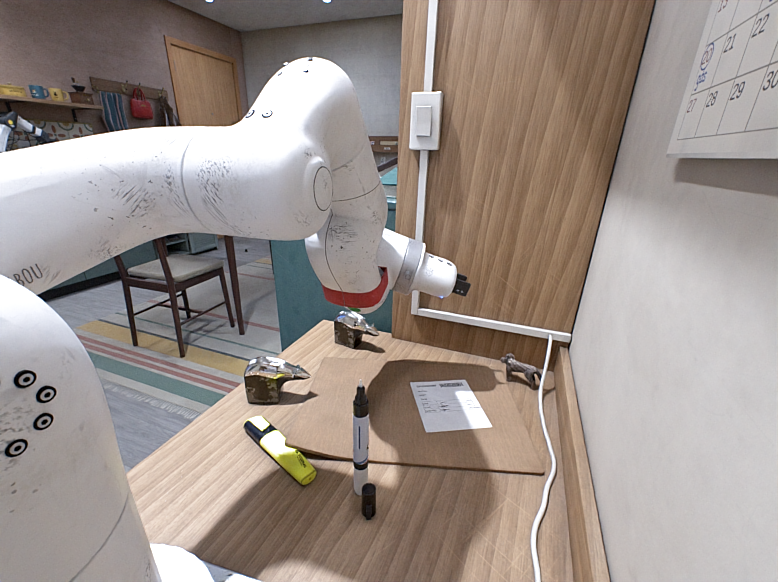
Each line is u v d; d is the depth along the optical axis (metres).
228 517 0.339
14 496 0.101
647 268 0.287
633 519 0.237
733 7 0.199
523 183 0.503
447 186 0.542
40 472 0.106
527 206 0.511
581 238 0.500
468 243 0.560
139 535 0.157
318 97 0.252
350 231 0.356
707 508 0.164
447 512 0.349
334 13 3.760
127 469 1.304
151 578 0.164
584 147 0.462
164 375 1.842
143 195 0.247
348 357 0.608
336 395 0.505
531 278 0.544
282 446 0.403
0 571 0.103
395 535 0.327
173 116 3.715
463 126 0.506
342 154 0.300
